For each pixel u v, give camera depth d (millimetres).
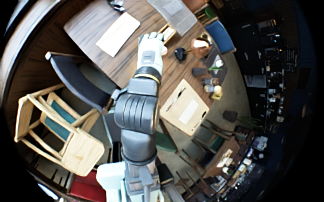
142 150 137
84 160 355
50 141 660
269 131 3160
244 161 1431
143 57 218
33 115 380
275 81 1689
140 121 132
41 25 196
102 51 408
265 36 1174
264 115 2489
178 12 564
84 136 376
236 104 2371
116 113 136
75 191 210
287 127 1797
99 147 406
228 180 1276
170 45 548
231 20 1880
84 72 955
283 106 1810
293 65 957
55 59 245
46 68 401
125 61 454
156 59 214
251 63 1848
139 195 136
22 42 124
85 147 371
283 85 1304
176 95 564
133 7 453
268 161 1930
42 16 164
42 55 309
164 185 372
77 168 322
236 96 2332
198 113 644
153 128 133
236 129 2375
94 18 376
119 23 423
